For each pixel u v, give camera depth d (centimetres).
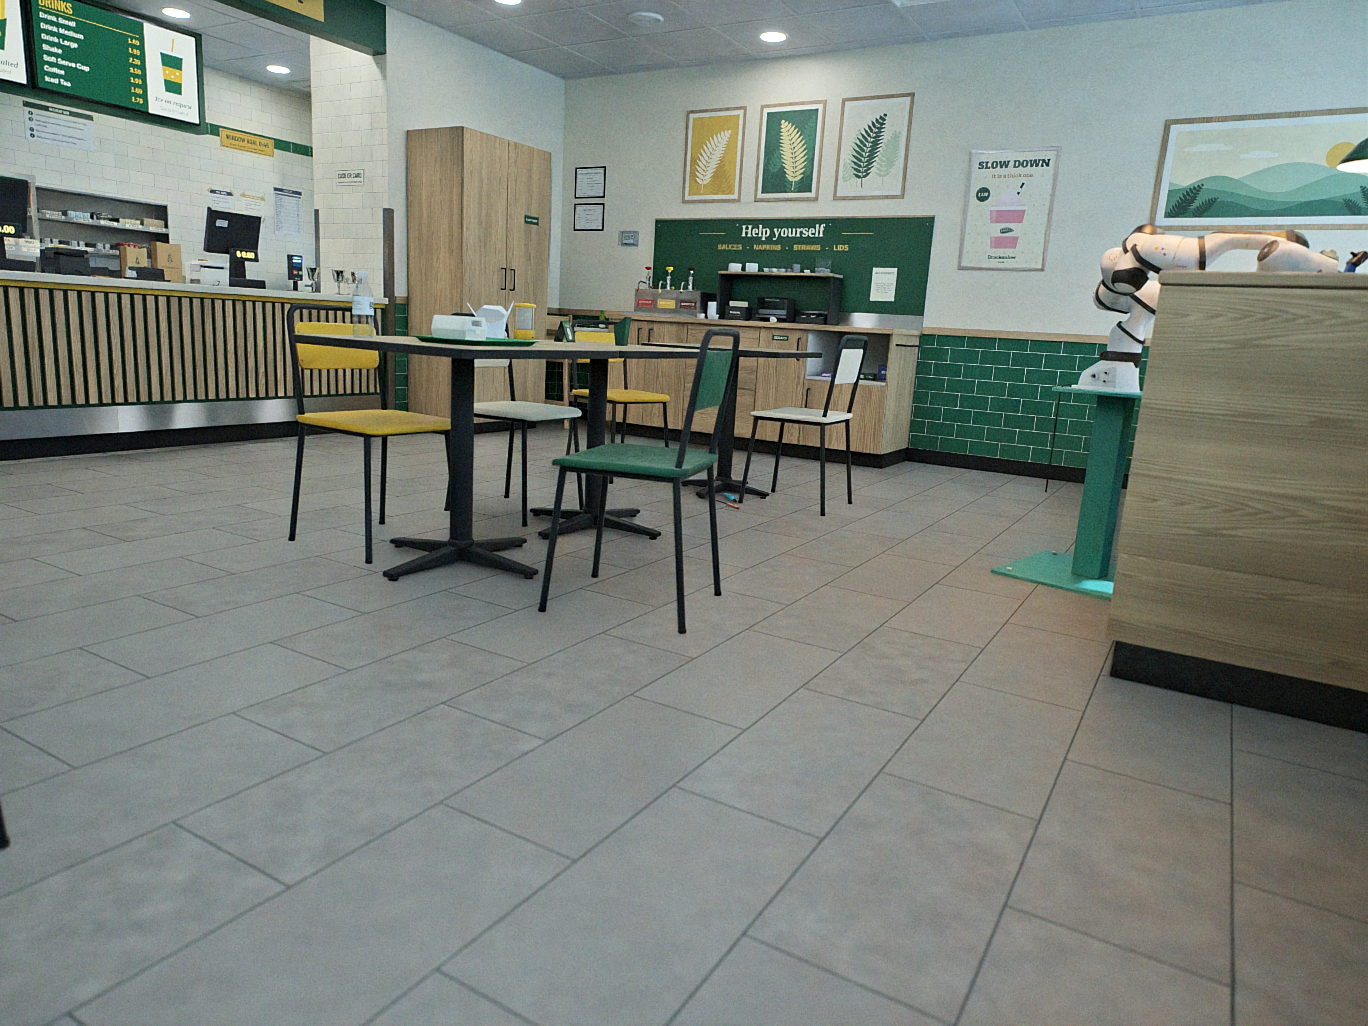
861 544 375.0
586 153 737.9
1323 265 251.0
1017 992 121.6
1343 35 483.1
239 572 287.1
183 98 663.7
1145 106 533.1
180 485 412.9
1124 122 539.7
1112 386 323.2
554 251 758.9
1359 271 493.1
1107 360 324.8
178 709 189.9
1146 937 134.6
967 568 345.7
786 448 624.9
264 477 442.9
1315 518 212.4
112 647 221.0
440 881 137.7
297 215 860.5
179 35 655.0
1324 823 171.0
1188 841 161.7
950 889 143.2
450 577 294.7
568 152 746.8
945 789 174.9
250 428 555.3
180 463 466.8
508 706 200.3
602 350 302.9
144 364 489.6
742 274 664.3
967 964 126.4
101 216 703.4
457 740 183.1
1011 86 568.4
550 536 261.8
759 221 666.1
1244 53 505.7
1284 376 211.6
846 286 639.0
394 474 471.1
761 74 651.6
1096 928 135.9
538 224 657.7
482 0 562.9
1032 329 581.7
